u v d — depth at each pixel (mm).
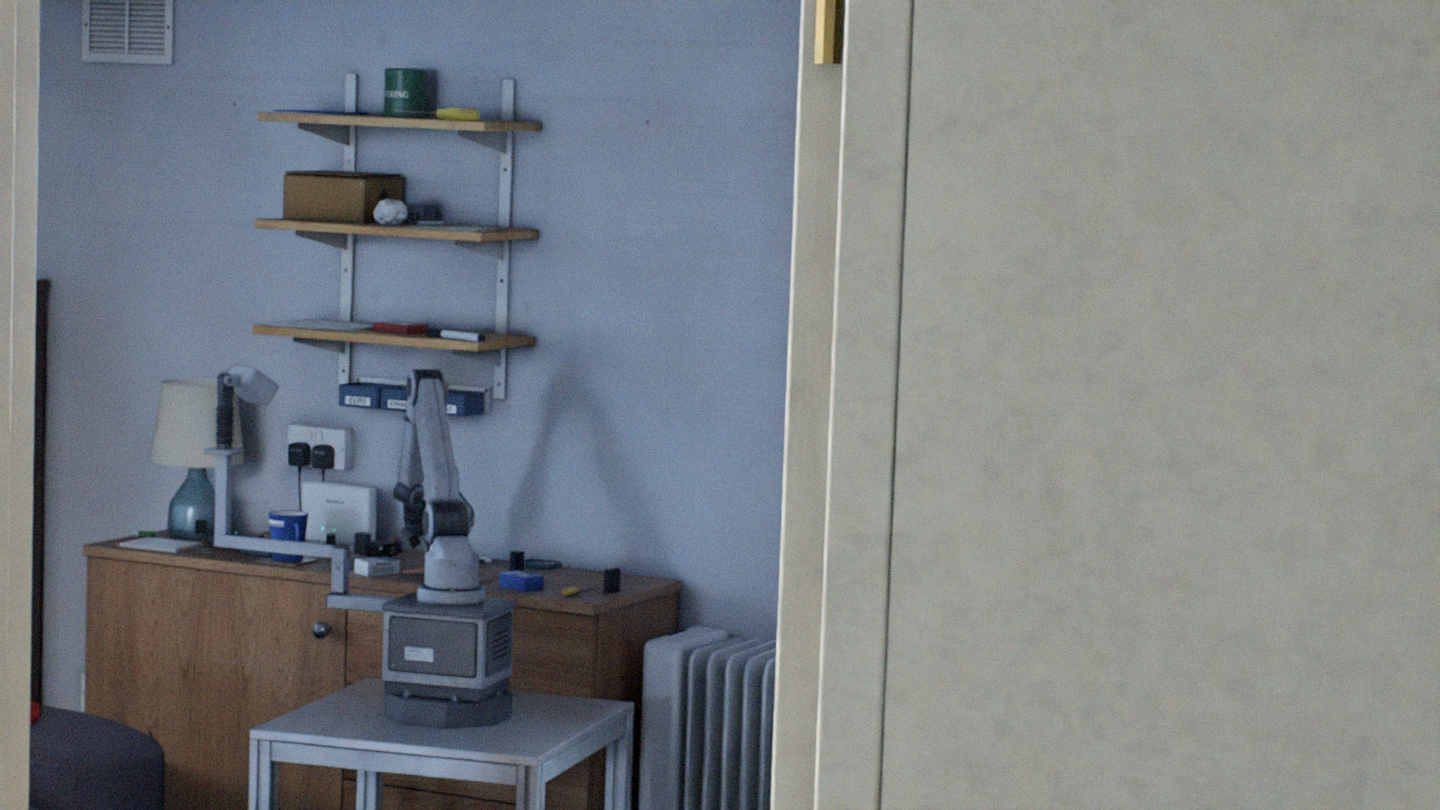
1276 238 731
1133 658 754
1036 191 755
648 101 6478
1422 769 725
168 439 6772
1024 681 766
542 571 6550
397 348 6781
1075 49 748
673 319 6491
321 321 6728
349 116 6508
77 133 7100
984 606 769
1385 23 716
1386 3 716
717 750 6245
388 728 5787
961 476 769
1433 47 712
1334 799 735
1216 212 736
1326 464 730
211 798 6601
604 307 6558
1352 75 720
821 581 807
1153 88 741
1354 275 724
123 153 7050
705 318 6459
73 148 7108
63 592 7213
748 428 6436
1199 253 739
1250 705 742
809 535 808
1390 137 718
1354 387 726
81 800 5564
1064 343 755
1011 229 759
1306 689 736
